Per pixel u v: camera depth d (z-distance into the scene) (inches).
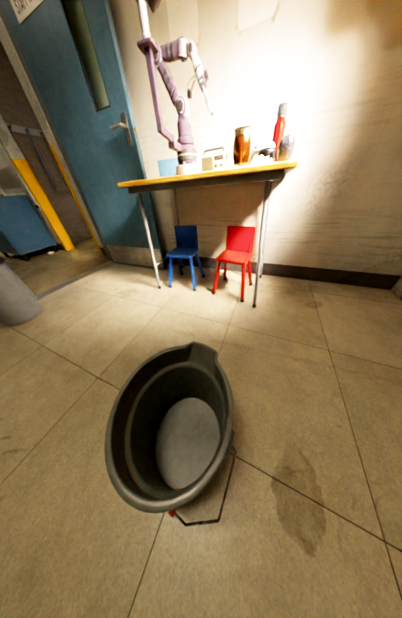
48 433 23.28
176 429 22.31
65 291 58.84
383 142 31.63
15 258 99.54
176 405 24.79
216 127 40.50
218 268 45.52
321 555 14.26
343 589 13.02
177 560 14.57
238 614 12.56
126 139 44.35
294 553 14.43
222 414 16.29
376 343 31.36
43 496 18.34
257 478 18.24
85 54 42.94
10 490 18.92
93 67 43.84
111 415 13.44
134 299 50.90
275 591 13.15
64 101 45.36
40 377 30.80
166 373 19.90
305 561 14.09
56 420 24.58
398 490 16.82
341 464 18.63
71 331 40.83
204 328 38.17
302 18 27.83
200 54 34.80
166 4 32.88
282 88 32.92
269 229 48.79
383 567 13.62
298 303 43.16
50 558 15.13
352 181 36.26
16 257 101.23
